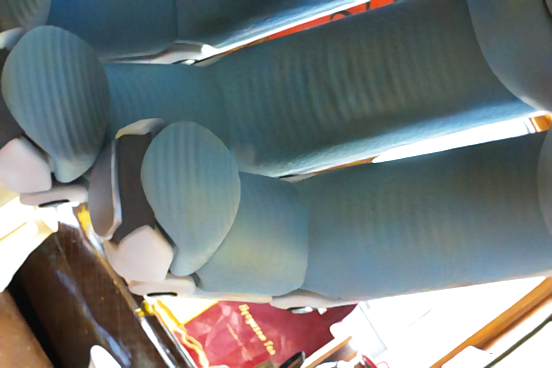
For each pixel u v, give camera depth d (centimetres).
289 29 231.0
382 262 10.1
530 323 253.2
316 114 11.0
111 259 9.1
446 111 10.6
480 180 9.7
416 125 10.9
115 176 7.7
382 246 10.1
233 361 151.4
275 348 152.5
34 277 54.4
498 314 258.7
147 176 7.7
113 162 7.8
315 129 11.1
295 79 11.1
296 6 11.8
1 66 8.1
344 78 10.8
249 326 152.3
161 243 7.9
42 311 54.0
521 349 208.4
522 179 9.5
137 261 8.3
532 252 9.5
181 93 11.0
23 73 8.0
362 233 10.1
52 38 8.3
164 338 105.8
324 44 11.1
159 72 11.0
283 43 11.4
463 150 10.1
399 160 10.5
